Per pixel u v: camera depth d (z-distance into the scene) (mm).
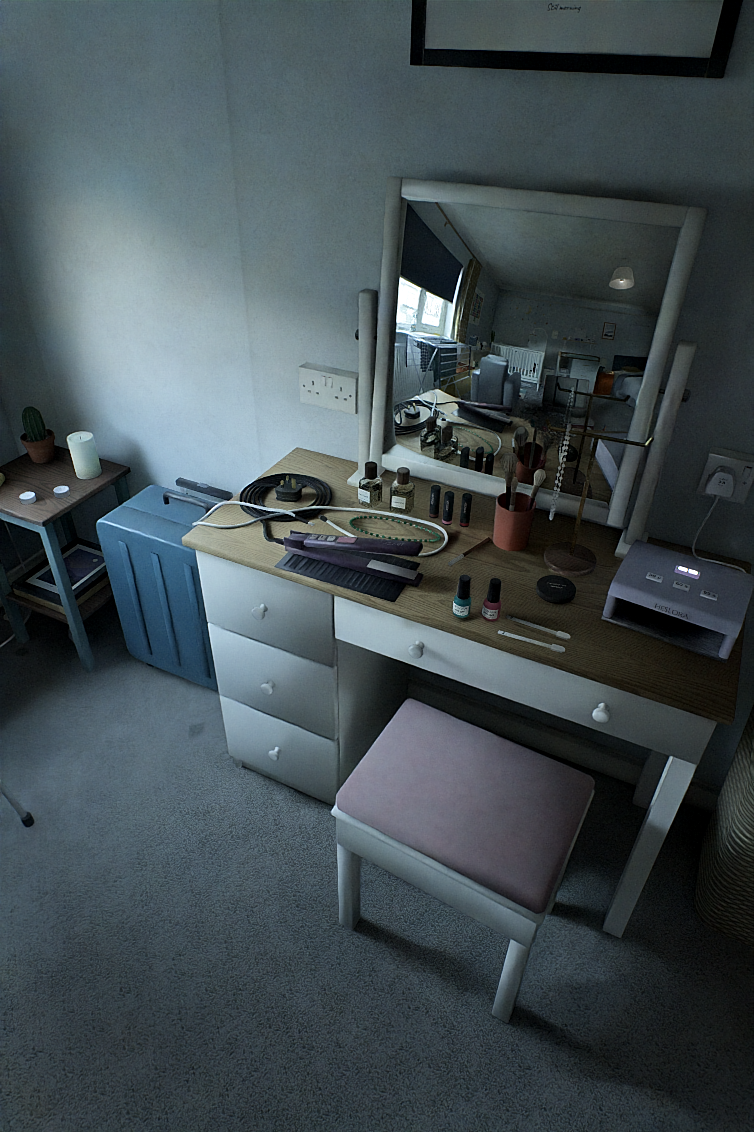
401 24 1208
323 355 1624
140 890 1639
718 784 1785
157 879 1660
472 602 1300
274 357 1686
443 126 1263
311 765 1717
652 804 1331
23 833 1748
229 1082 1344
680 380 1224
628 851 1742
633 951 1551
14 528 2400
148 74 1451
